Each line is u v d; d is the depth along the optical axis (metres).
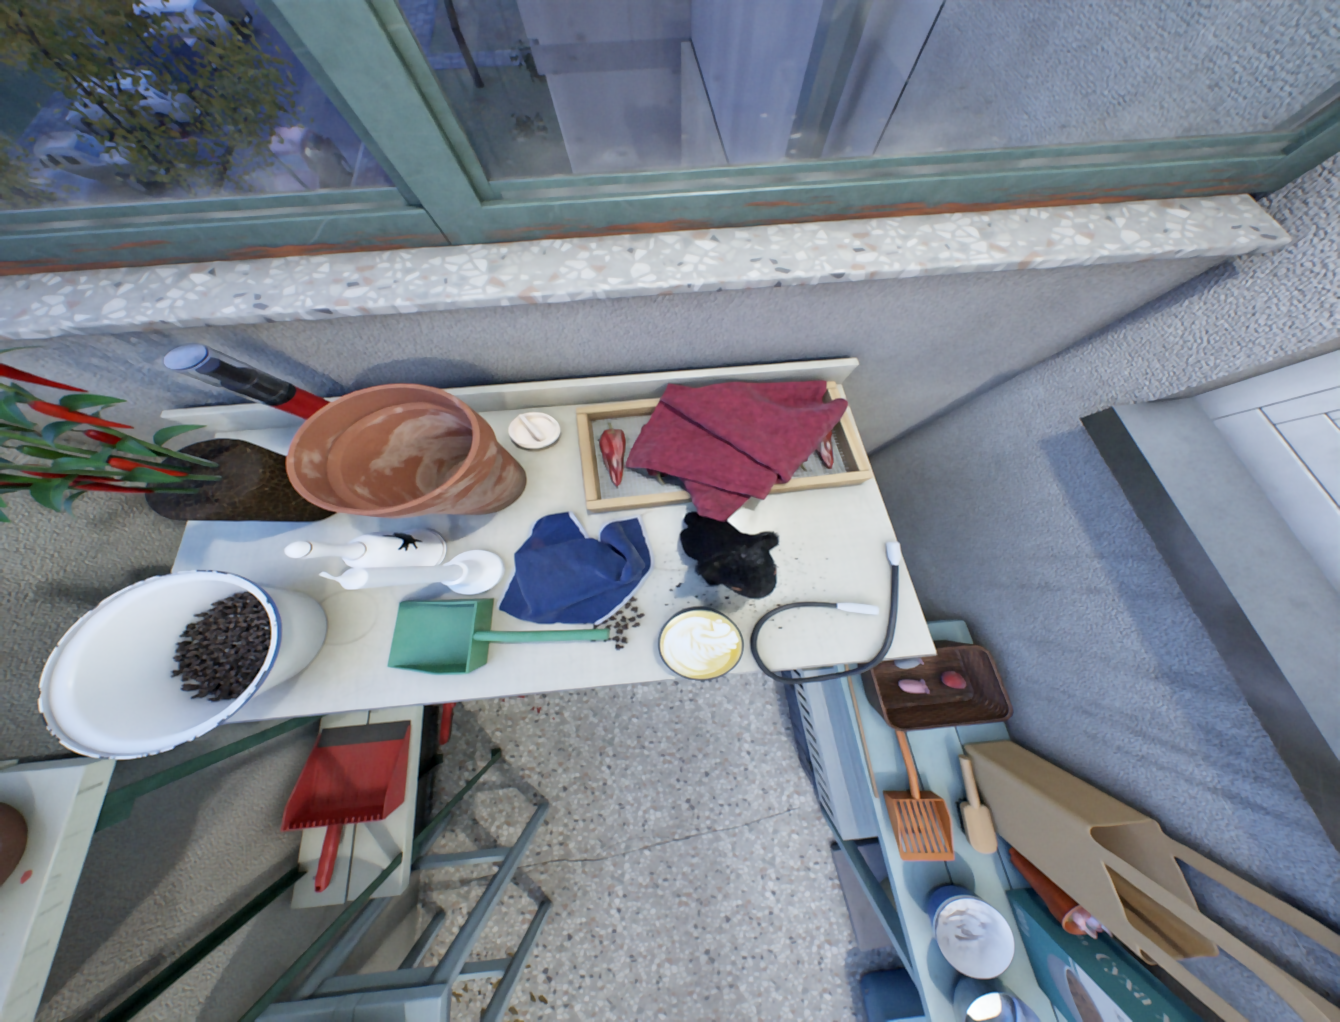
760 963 0.854
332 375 0.385
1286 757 0.312
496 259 0.277
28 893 0.303
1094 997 0.442
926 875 0.568
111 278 0.272
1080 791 0.491
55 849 0.313
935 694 0.648
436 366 0.386
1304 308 0.294
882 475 0.913
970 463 0.641
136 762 0.490
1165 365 0.378
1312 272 0.288
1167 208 0.293
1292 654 0.310
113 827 0.464
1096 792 0.486
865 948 0.846
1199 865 0.400
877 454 0.921
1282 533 0.339
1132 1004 0.416
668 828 0.940
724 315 0.345
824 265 0.274
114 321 0.259
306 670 0.359
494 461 0.309
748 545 0.254
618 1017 0.825
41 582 0.439
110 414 0.423
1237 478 0.358
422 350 0.357
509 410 0.459
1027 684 0.594
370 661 0.362
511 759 0.993
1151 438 0.380
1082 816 0.447
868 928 0.858
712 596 0.381
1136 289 0.361
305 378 0.386
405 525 0.409
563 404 0.457
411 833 0.671
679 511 0.413
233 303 0.263
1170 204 0.295
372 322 0.313
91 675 0.307
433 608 0.376
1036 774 0.532
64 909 0.313
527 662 0.361
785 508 0.414
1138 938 0.395
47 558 0.445
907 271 0.277
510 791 0.968
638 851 0.925
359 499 0.300
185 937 0.511
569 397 0.440
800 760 0.982
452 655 0.361
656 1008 0.830
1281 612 0.320
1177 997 0.419
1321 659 0.307
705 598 0.381
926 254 0.277
